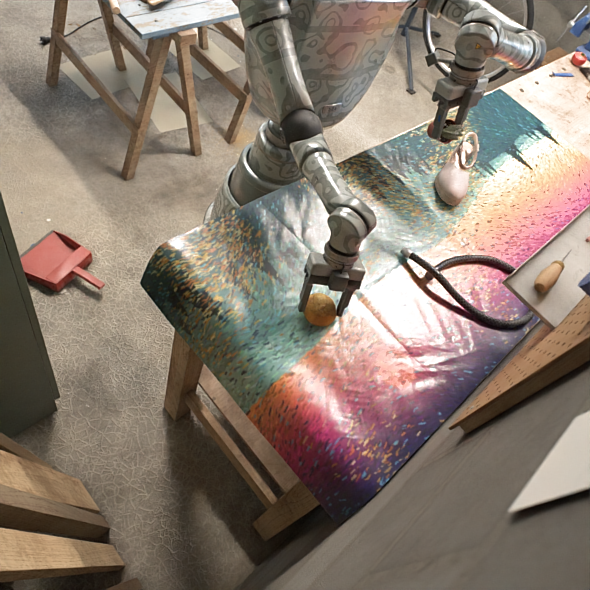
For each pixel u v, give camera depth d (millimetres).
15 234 2023
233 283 1075
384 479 924
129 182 2321
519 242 1398
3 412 1467
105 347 1867
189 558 1570
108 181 2292
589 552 229
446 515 457
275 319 1054
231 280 1078
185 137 2576
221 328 1017
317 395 981
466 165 1529
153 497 1636
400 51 3628
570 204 1561
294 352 1023
